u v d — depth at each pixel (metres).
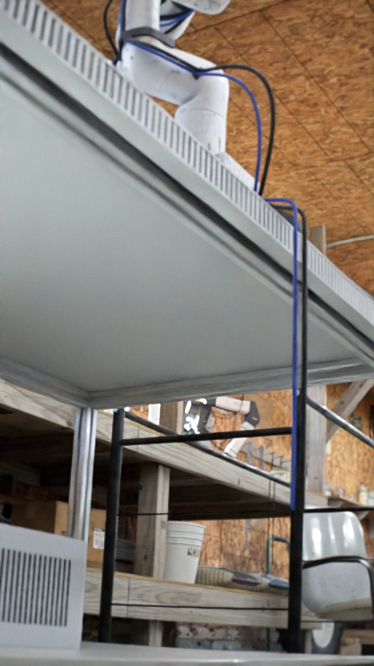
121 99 0.913
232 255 1.221
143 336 1.677
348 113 4.026
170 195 1.065
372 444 2.414
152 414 4.169
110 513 2.112
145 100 0.954
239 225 1.151
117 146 0.968
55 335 1.698
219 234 1.161
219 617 3.569
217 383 1.903
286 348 1.702
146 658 0.971
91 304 1.530
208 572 3.884
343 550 4.106
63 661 0.828
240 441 4.520
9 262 1.373
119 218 1.212
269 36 3.529
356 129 4.150
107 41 3.614
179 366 1.847
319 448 4.702
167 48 1.318
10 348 1.790
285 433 1.967
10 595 1.064
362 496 7.637
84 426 2.053
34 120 0.985
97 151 0.975
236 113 4.086
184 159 1.009
